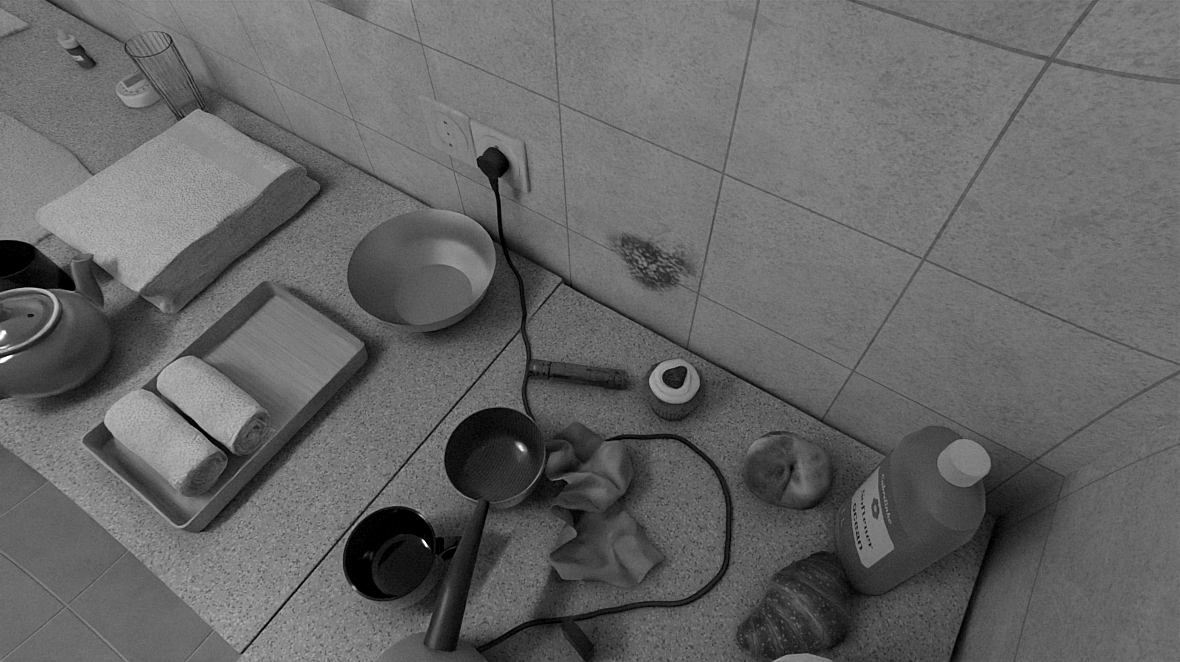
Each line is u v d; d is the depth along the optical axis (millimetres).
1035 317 564
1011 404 651
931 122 495
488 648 683
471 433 788
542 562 744
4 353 790
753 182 640
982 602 709
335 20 853
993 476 745
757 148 608
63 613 1585
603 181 771
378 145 1029
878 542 630
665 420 836
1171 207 449
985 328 603
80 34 1328
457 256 970
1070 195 474
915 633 694
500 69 736
